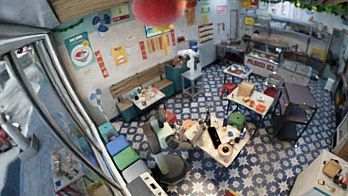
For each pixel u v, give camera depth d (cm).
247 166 215.8
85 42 236.1
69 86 223.9
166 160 223.3
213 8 436.1
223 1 455.5
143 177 146.2
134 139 297.7
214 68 527.9
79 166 169.0
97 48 258.1
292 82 353.6
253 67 448.4
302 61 444.4
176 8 53.9
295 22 376.7
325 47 339.2
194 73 363.5
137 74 344.2
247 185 188.1
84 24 219.9
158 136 148.4
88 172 232.0
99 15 231.7
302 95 192.5
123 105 328.9
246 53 445.2
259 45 571.3
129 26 284.8
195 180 211.7
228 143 175.9
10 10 19.7
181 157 228.9
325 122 241.6
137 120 346.2
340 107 233.2
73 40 218.1
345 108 180.2
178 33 384.5
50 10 50.2
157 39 347.7
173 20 59.8
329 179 87.8
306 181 121.9
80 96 251.1
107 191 153.6
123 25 274.7
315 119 258.7
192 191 196.6
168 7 51.9
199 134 168.9
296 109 217.8
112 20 254.1
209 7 421.5
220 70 510.1
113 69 301.6
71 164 171.1
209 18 443.3
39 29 87.5
